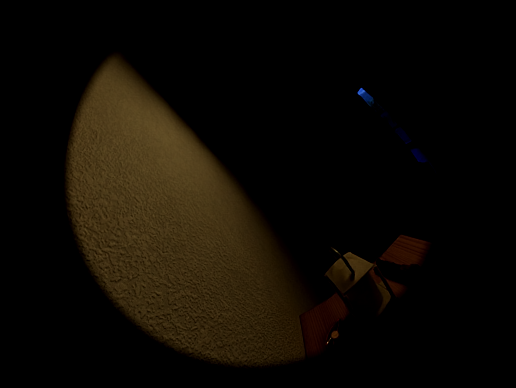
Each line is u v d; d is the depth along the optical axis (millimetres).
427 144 1452
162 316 81
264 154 2172
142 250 115
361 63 1890
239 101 1390
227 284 194
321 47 1247
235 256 282
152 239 137
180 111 778
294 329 223
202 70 845
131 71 359
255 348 120
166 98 642
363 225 1404
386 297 145
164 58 606
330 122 2007
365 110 1687
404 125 1883
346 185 1832
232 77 1063
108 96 183
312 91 2142
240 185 1015
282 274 452
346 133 1831
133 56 474
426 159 1266
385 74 1621
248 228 502
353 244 1391
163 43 526
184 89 887
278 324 202
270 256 489
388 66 1468
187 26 520
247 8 579
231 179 859
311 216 1320
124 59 342
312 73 1660
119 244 95
